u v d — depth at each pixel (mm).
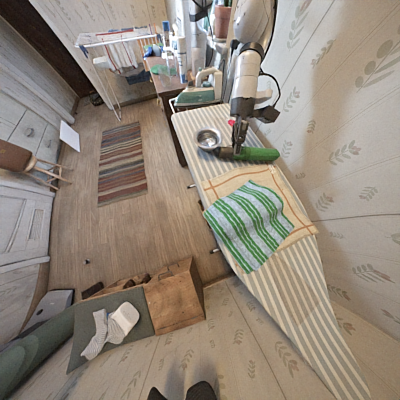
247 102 269
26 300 768
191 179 1329
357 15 179
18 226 841
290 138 382
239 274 275
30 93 1222
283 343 308
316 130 292
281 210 304
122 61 1096
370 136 196
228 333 419
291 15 243
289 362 266
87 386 384
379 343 259
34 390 472
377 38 170
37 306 770
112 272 961
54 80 1558
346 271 303
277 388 239
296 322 229
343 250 302
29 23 1312
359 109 199
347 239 286
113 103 1770
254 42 204
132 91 1726
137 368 370
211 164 395
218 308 603
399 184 183
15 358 483
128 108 1846
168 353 396
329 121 254
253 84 247
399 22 159
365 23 175
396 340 260
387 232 210
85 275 934
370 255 243
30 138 1110
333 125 249
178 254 1040
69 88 1831
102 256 1009
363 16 176
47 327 564
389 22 163
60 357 549
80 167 1388
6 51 1174
